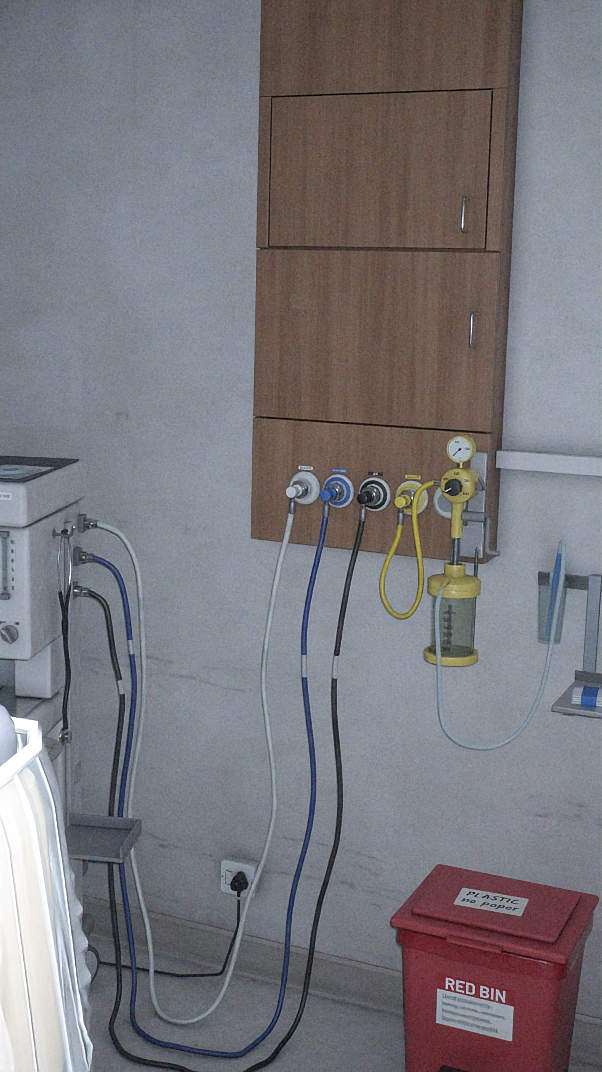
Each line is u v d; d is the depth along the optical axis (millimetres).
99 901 3706
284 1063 3134
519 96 2907
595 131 2853
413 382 3002
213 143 3223
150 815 3597
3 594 2839
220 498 3362
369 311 3019
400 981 3357
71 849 3065
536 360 2981
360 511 3018
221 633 3420
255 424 3179
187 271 3304
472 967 2853
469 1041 2892
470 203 2887
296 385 3120
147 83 3271
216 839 3521
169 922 3622
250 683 3407
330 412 3096
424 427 3008
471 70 2842
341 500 3106
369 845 3337
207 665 3452
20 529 2826
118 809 3319
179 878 3589
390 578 3205
